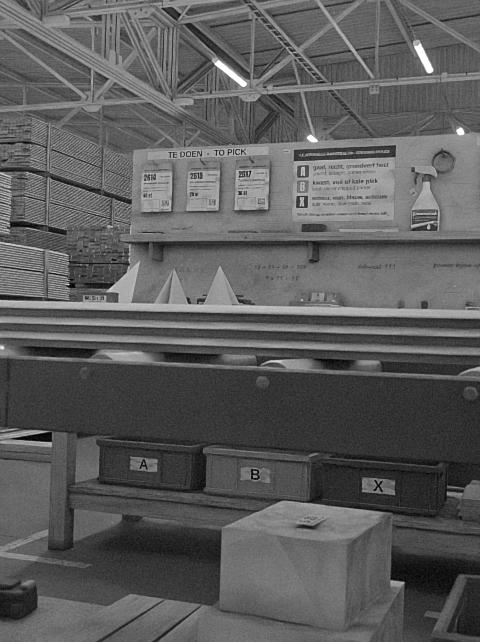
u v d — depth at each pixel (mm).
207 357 1385
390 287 3437
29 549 3239
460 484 4989
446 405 922
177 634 1397
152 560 3138
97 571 2975
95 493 3214
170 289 3369
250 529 1196
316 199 3549
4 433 5597
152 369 1043
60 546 3234
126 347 1276
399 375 942
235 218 3671
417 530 2805
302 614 1146
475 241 3276
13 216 10620
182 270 3750
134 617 1474
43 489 4430
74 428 1078
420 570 3121
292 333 1188
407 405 937
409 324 1133
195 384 1023
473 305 3229
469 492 2976
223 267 3685
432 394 928
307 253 3454
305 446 975
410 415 935
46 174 10984
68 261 10137
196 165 3711
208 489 3140
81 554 3190
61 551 3224
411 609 2672
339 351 1165
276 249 3605
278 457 3048
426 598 2789
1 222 8496
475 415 912
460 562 3251
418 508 2887
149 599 1573
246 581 1176
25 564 3035
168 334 1253
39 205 10903
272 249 3611
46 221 10982
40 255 9135
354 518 1291
